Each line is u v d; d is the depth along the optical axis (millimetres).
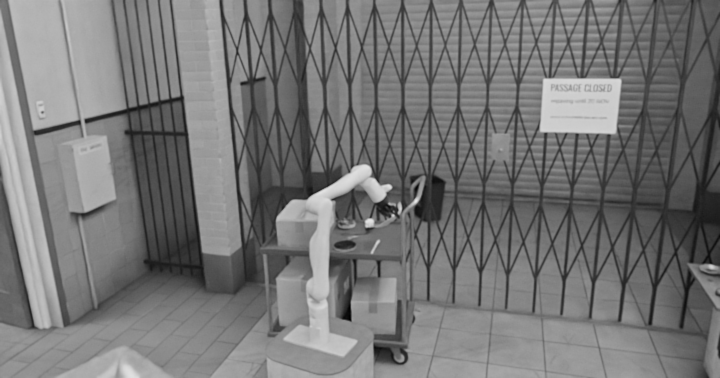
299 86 3514
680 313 3513
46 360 3196
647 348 3154
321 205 2514
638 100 5168
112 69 3826
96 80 3686
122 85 3933
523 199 5751
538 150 5542
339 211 5567
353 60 5827
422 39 5545
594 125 3092
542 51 5279
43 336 3449
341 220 3283
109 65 3796
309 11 5442
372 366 2817
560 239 4722
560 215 5290
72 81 3487
